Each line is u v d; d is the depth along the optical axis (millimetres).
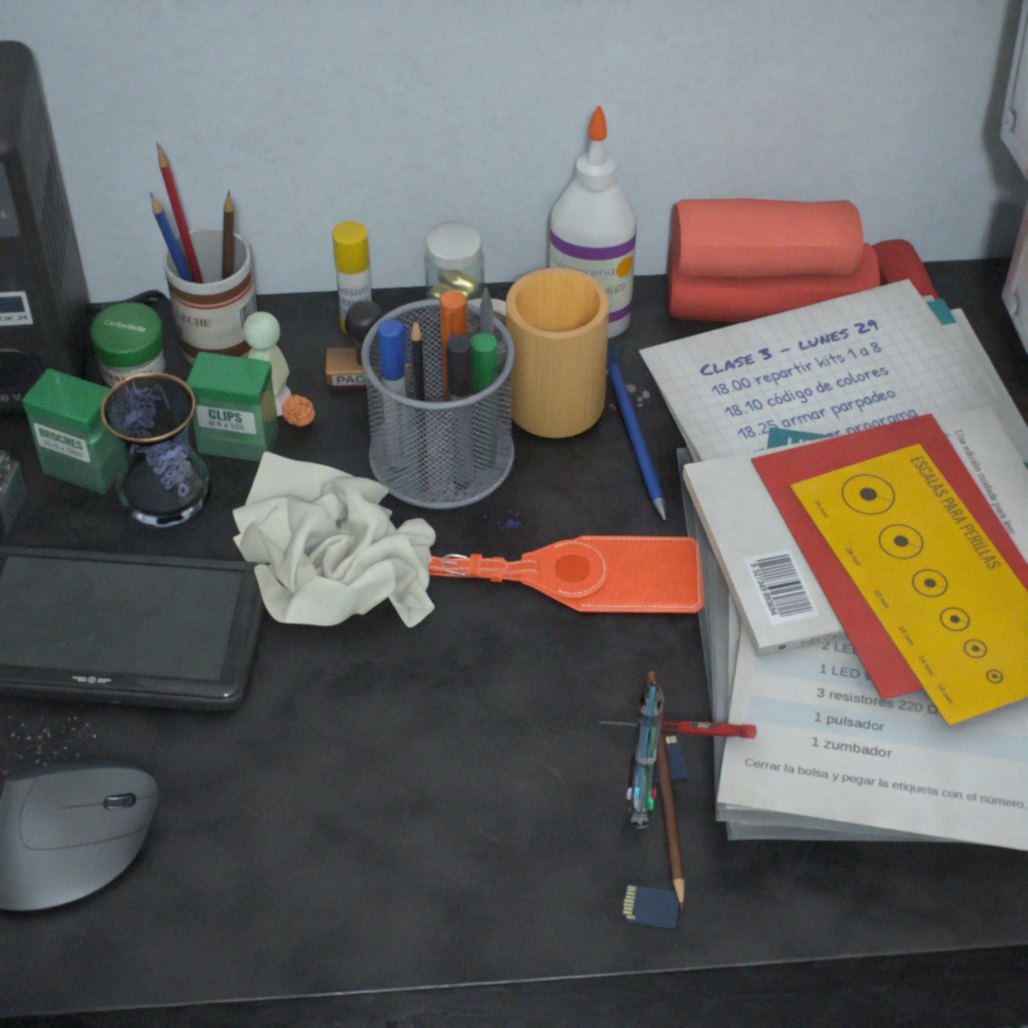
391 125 1373
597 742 1210
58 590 1262
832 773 1134
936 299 1428
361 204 1426
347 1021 1126
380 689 1234
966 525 1236
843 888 1145
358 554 1264
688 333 1440
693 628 1266
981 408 1306
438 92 1354
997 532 1234
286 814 1175
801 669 1182
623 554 1298
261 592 1260
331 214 1431
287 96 1346
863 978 1137
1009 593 1201
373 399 1338
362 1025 1150
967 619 1188
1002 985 1178
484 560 1290
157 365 1385
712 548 1242
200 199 1410
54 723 1216
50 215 1298
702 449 1297
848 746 1147
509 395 1299
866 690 1172
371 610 1274
